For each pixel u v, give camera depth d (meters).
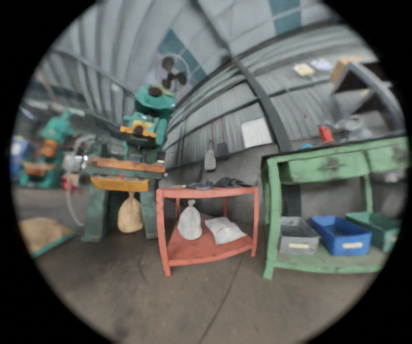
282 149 0.721
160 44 1.115
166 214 1.227
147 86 0.865
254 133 1.135
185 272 0.293
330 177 0.170
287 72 0.762
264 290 0.146
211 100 2.009
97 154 0.500
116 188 0.493
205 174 1.524
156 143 1.136
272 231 0.289
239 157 1.162
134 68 1.626
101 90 1.823
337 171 0.150
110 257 0.211
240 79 1.305
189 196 0.408
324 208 0.397
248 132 1.201
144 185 0.621
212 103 1.972
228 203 1.140
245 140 1.219
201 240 0.506
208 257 0.342
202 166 1.609
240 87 1.450
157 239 0.569
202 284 0.224
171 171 2.449
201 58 1.756
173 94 1.153
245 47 1.242
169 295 0.143
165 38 0.969
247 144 1.189
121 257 0.254
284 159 0.324
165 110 1.130
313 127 0.614
